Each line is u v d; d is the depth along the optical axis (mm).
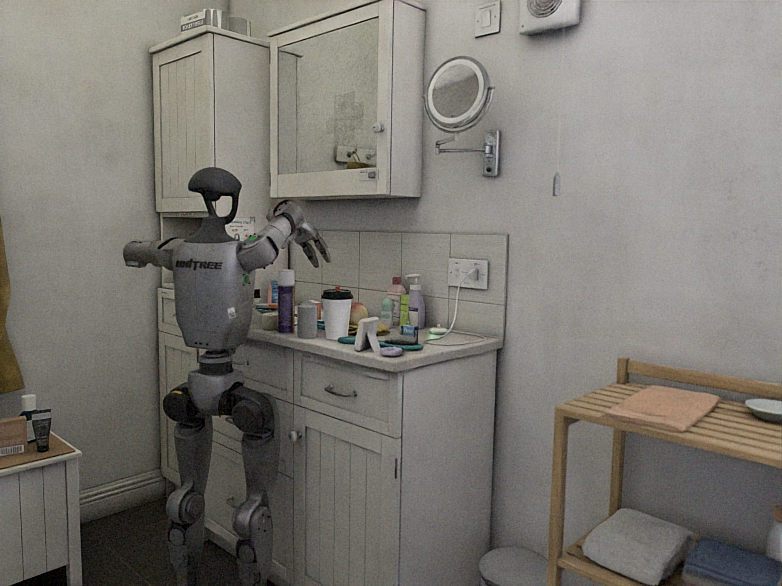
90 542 2251
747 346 1370
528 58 1698
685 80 1424
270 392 1873
